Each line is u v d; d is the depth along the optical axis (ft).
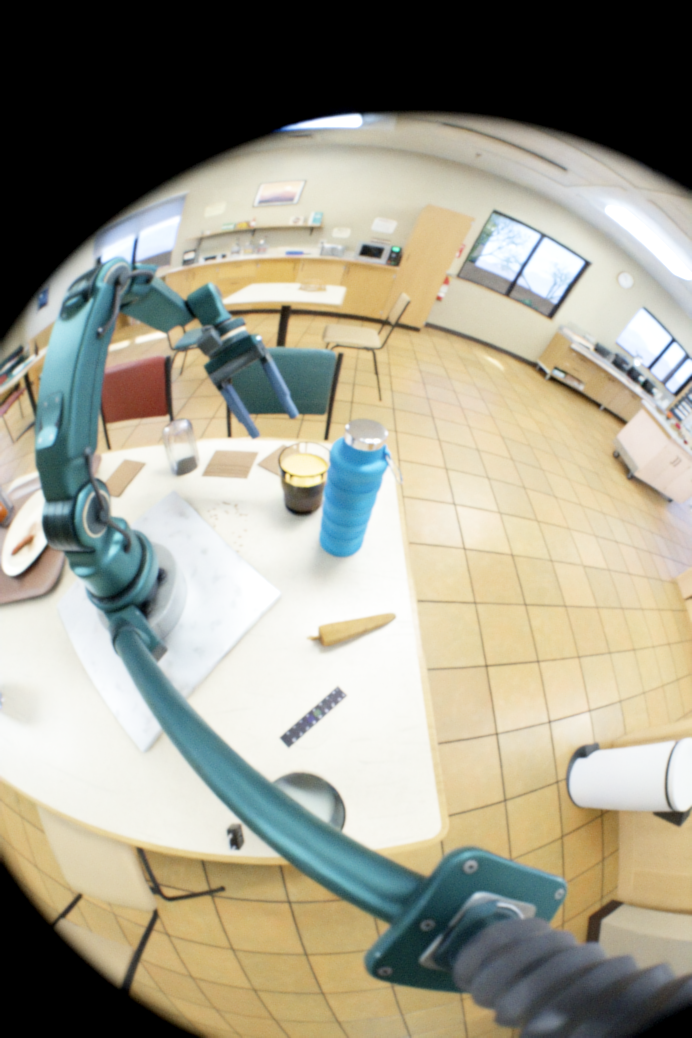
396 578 1.647
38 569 0.818
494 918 0.183
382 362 7.612
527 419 8.771
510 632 4.819
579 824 3.740
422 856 2.987
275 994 1.122
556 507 6.853
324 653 1.359
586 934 2.667
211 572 1.265
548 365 11.895
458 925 0.182
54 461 0.322
